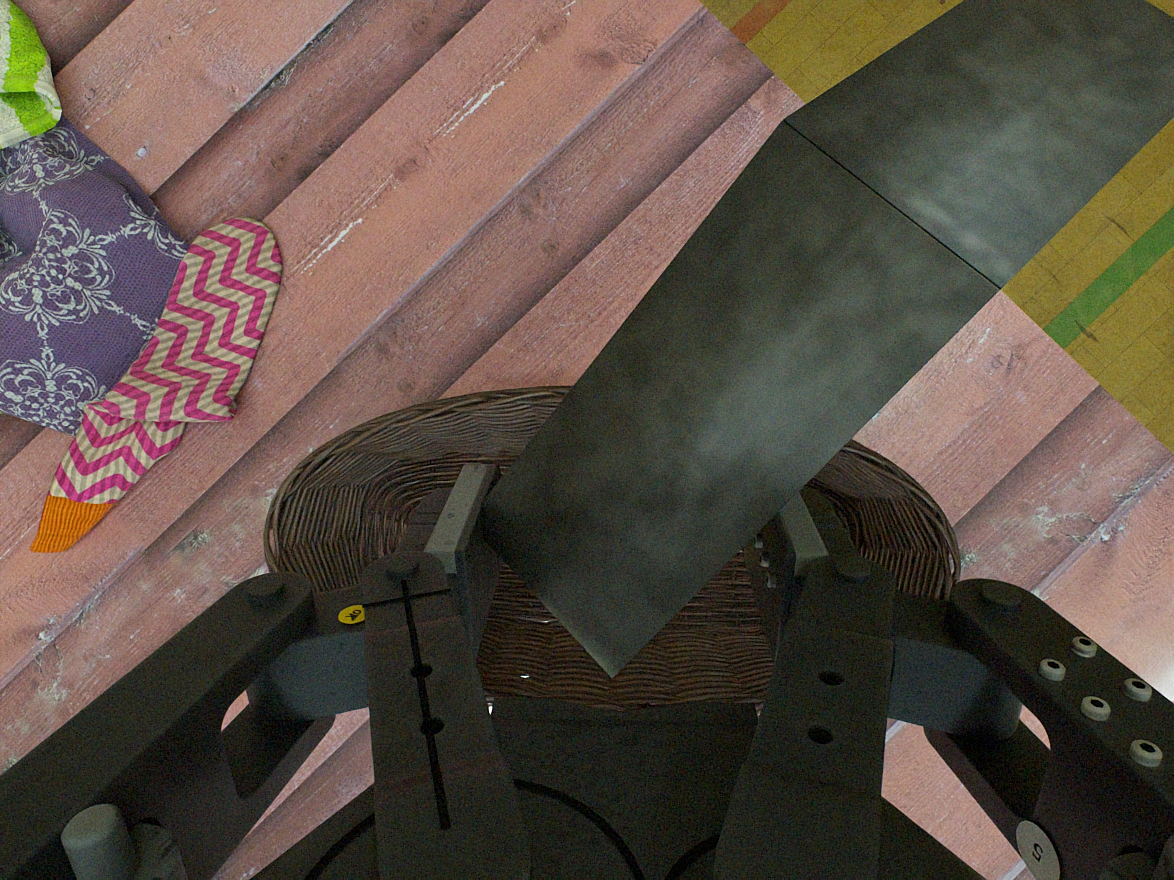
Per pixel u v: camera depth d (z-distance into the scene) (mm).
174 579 490
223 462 493
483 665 424
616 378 122
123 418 490
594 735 84
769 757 72
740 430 114
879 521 450
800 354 110
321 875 69
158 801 84
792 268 109
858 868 59
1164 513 467
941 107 114
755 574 144
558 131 495
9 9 494
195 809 90
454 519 130
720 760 80
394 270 495
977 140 111
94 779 78
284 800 480
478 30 501
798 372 110
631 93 495
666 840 71
